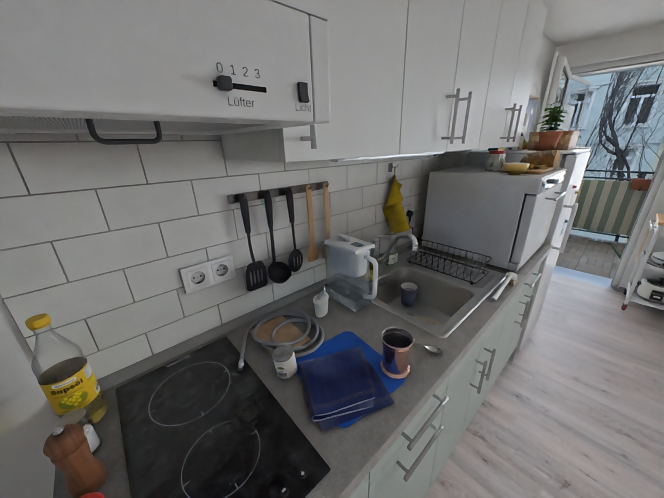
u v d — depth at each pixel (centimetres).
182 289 77.0
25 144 50.6
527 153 155.3
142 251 67.9
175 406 62.7
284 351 70.3
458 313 94.7
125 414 61.1
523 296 148.6
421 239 156.7
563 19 200.3
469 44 89.5
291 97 35.4
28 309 56.5
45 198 54.2
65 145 54.2
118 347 69.7
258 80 32.0
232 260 84.3
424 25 71.6
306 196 95.1
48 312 58.8
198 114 28.7
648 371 178.4
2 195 50.3
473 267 110.8
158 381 69.6
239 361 73.5
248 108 32.0
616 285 277.5
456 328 87.4
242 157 67.2
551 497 116.8
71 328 62.2
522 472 125.8
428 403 77.9
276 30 31.9
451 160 169.9
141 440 55.6
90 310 63.7
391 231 136.3
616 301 255.6
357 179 115.2
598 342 204.8
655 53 222.8
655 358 188.8
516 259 120.2
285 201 93.2
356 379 67.7
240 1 28.6
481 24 91.6
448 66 84.3
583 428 144.3
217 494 46.6
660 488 118.9
